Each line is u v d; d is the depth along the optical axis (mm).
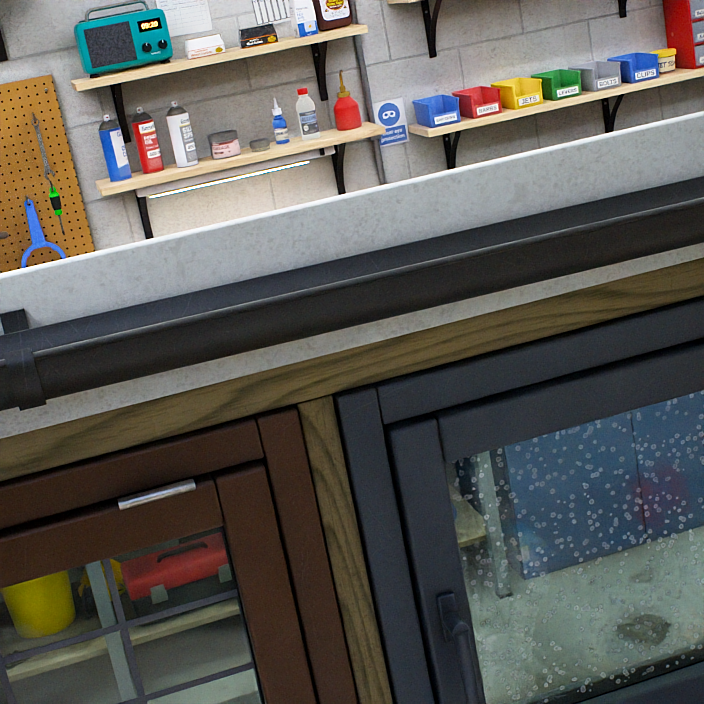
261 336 1229
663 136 1409
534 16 4136
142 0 3714
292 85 3978
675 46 4221
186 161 3806
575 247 1285
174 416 1352
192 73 3888
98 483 1338
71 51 3779
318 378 1386
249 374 1347
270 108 3977
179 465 1357
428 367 1418
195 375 1330
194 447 1357
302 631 1448
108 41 3669
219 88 3920
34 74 3766
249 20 3896
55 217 3857
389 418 1410
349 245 1341
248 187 4017
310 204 1322
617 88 4056
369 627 1475
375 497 1428
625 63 4094
